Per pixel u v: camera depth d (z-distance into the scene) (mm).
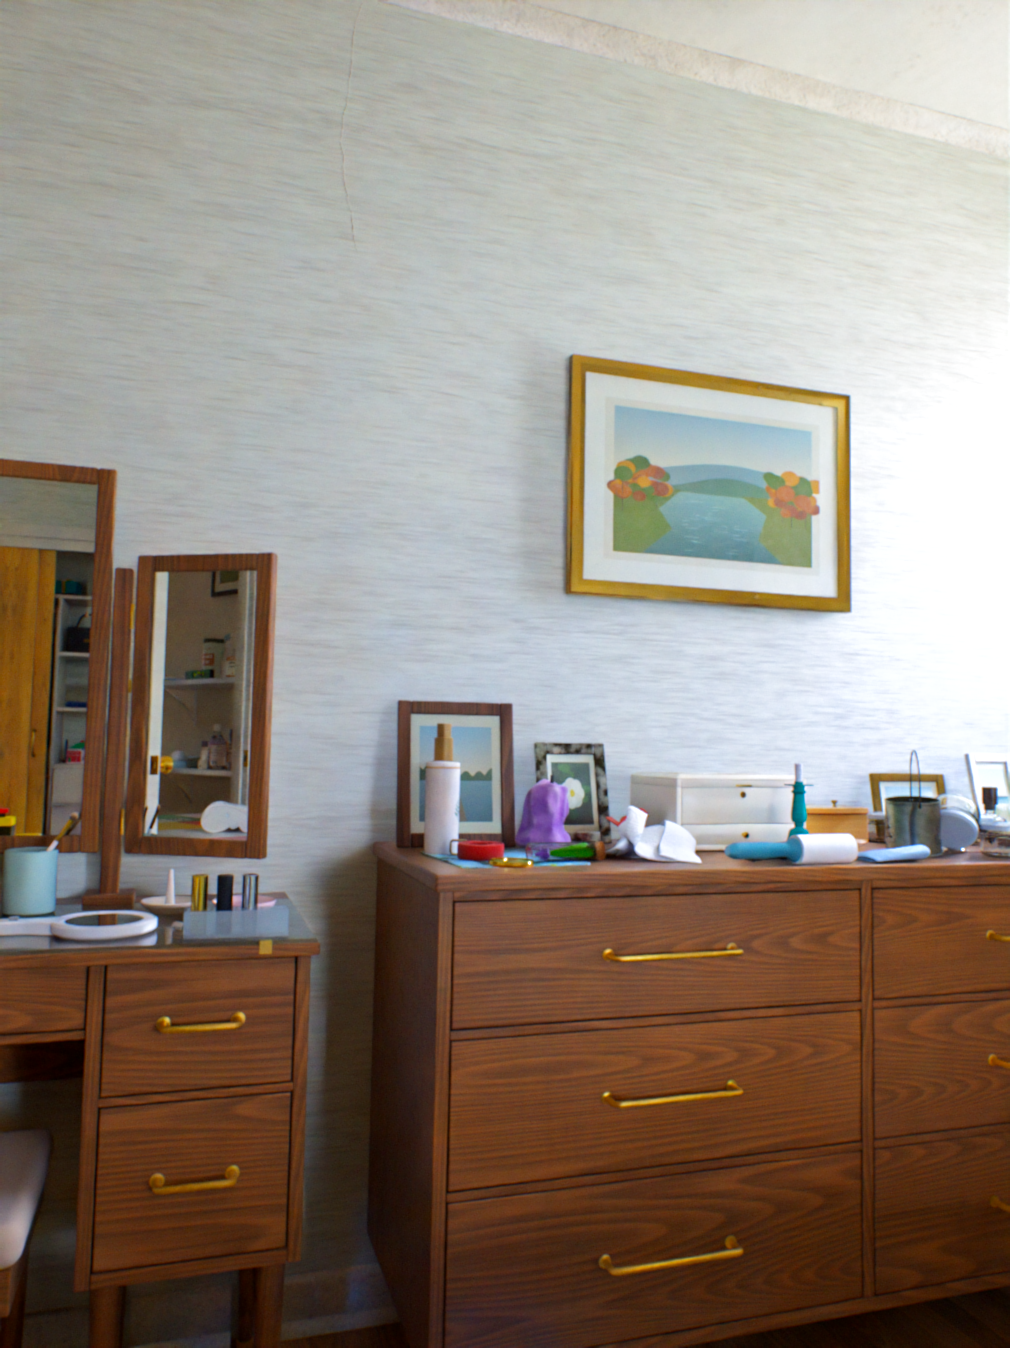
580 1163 1398
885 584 2175
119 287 1717
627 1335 1403
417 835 1687
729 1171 1468
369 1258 1745
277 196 1812
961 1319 1766
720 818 1727
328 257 1834
